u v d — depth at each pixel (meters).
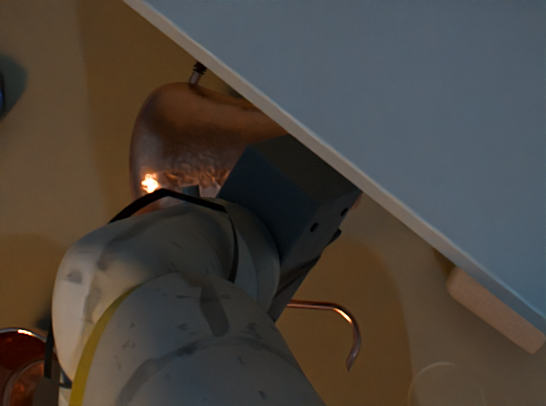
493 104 0.309
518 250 0.289
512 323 0.694
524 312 0.292
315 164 0.552
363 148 0.305
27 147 0.834
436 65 0.315
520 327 0.691
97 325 0.409
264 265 0.492
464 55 0.316
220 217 0.490
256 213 0.525
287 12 0.326
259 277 0.486
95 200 0.811
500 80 0.312
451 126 0.306
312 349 0.752
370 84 0.314
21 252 0.796
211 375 0.305
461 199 0.296
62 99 0.851
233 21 0.326
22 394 0.749
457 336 0.750
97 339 0.392
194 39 0.324
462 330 0.751
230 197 0.533
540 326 0.291
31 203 0.813
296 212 0.514
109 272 0.425
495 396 0.730
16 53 0.872
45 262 0.792
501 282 0.286
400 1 0.326
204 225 0.473
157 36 0.872
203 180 0.680
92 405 0.346
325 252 0.782
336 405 0.734
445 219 0.294
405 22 0.322
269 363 0.318
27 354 0.753
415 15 0.323
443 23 0.321
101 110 0.845
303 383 0.317
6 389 0.749
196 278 0.376
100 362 0.354
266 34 0.323
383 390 0.736
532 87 0.310
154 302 0.359
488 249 0.290
